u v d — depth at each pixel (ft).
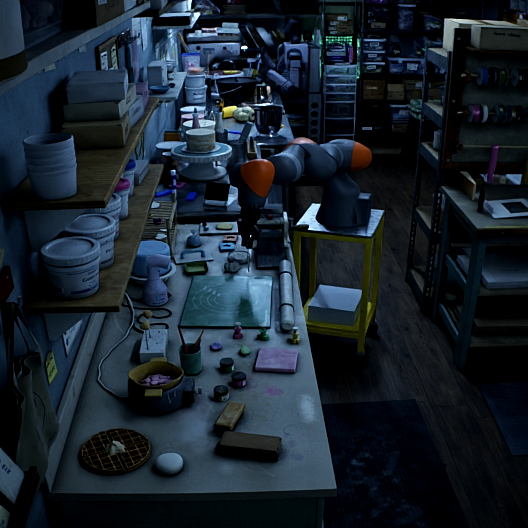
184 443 5.862
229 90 17.653
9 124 4.804
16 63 1.891
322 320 11.771
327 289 12.236
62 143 4.498
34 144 4.453
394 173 21.632
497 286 11.011
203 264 9.111
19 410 4.386
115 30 9.145
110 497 5.305
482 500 8.707
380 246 11.792
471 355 11.983
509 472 9.184
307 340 7.411
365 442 9.876
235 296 8.283
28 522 4.834
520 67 10.922
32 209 4.660
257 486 5.369
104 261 5.619
